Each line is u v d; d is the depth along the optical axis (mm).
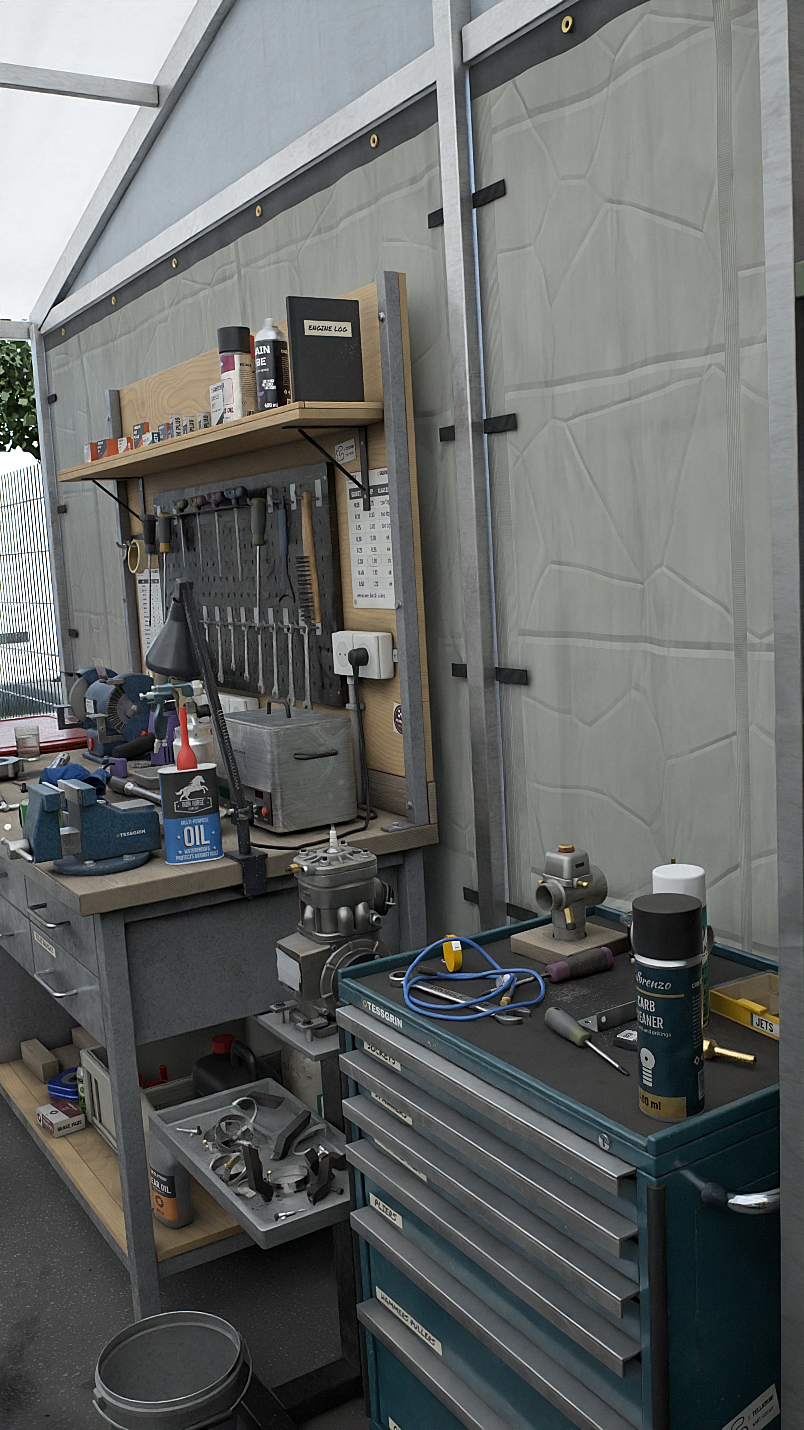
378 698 2443
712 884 1823
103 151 3409
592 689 1997
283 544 2595
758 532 1668
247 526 2822
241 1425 1981
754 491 1665
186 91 3045
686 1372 1198
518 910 2222
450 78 2047
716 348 1687
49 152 3341
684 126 1681
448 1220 1460
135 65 3059
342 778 2346
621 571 1927
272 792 2282
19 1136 3052
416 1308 1600
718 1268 1207
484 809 2225
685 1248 1181
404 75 2194
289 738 2279
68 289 3980
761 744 1708
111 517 3894
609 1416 1251
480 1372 1478
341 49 2409
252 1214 1715
